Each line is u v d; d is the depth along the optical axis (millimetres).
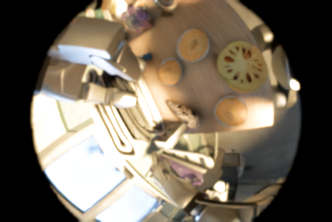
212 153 1249
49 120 136
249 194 570
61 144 227
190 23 94
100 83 167
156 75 221
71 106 244
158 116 292
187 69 158
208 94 157
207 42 95
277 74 75
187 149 848
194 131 232
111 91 92
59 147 210
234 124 130
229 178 1203
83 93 63
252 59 51
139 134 217
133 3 98
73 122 246
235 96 112
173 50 151
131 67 57
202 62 131
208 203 54
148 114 271
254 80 58
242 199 588
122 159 376
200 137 1124
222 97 139
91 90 65
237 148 880
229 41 78
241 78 69
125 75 56
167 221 414
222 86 129
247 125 122
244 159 803
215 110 152
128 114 217
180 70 158
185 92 191
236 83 74
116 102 88
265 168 559
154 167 147
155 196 598
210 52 111
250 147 725
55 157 168
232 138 889
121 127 193
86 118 302
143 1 79
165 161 211
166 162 207
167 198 499
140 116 224
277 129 387
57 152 189
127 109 213
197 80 157
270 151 488
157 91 251
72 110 247
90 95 65
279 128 362
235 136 848
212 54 110
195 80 160
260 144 602
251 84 62
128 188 469
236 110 117
